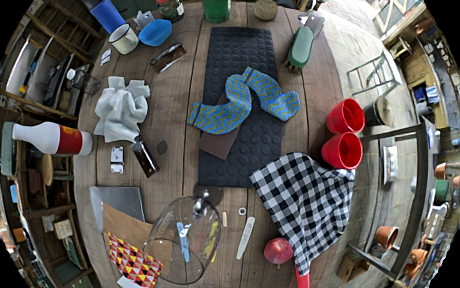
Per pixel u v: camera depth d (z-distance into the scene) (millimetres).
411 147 1093
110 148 339
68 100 1064
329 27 1269
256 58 351
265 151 328
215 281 300
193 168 331
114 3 840
